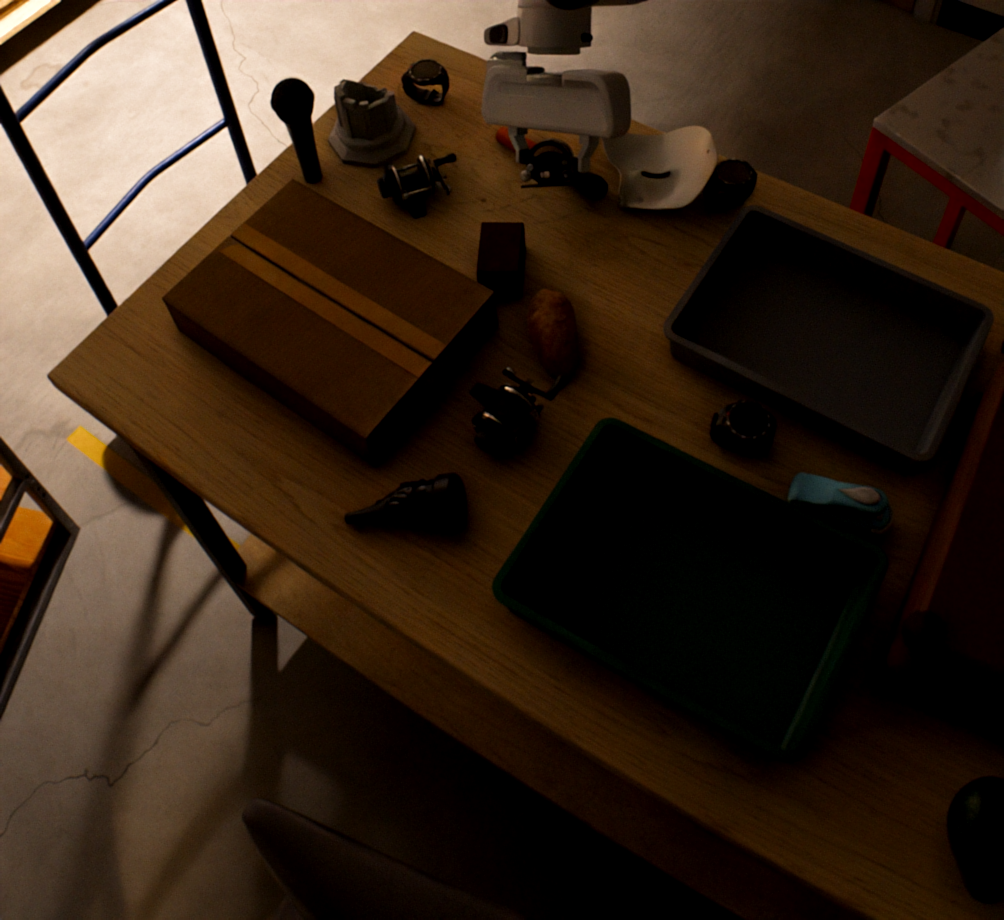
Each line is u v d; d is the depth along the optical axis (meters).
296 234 1.213
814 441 1.073
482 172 1.363
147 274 2.340
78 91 2.793
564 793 1.378
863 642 0.922
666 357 1.155
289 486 1.059
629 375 1.141
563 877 1.472
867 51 2.787
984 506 0.859
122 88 2.794
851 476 1.043
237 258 1.189
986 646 0.774
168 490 1.369
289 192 1.260
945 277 1.214
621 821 1.348
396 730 1.640
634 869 1.476
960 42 2.802
